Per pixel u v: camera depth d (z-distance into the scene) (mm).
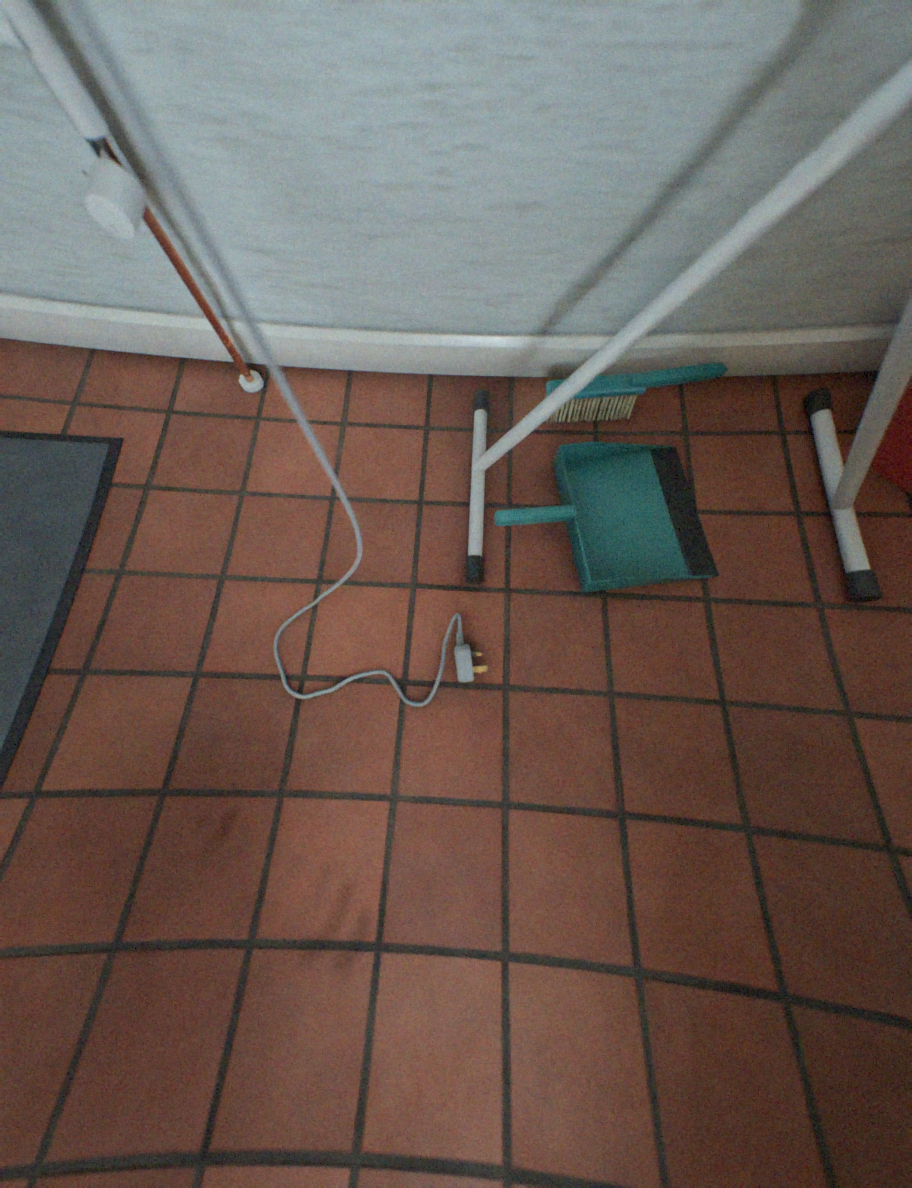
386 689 637
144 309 769
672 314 714
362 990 533
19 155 601
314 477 754
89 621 677
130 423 789
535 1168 493
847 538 682
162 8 479
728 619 665
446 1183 491
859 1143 502
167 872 573
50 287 756
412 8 459
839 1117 507
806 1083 513
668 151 539
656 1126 502
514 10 456
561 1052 516
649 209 588
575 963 538
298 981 537
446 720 622
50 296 770
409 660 650
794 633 658
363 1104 507
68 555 705
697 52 478
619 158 544
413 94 505
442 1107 505
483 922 550
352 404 802
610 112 512
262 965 542
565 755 606
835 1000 532
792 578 685
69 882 574
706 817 583
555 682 638
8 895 573
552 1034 520
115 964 548
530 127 522
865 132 346
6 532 718
